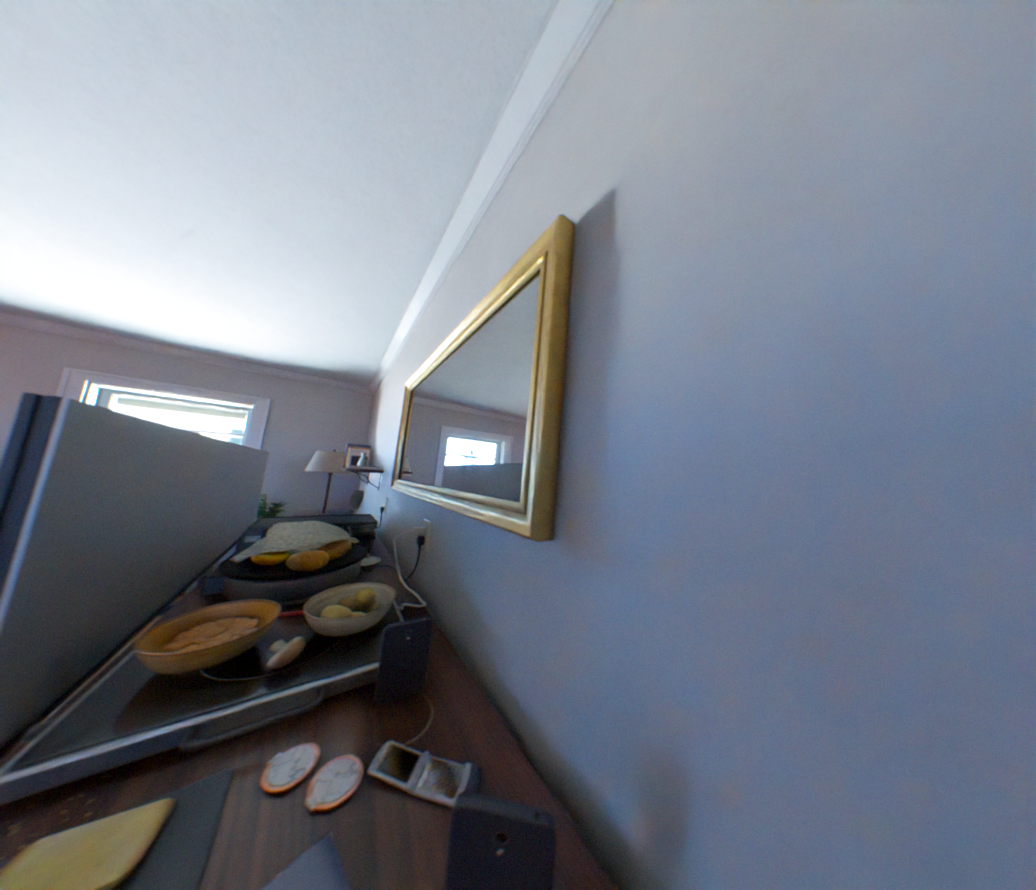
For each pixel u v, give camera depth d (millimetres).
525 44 515
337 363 2145
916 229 162
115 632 556
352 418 2674
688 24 314
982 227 145
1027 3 143
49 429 362
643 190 333
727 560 214
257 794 263
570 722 311
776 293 213
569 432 379
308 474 2457
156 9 497
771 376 208
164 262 1139
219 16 501
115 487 485
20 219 965
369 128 654
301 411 2450
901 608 149
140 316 1588
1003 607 127
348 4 481
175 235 998
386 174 754
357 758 297
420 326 1339
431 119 631
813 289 196
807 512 183
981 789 125
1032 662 120
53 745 266
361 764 291
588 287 390
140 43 539
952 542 139
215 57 552
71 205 900
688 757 217
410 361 1424
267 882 202
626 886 240
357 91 591
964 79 156
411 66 550
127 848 212
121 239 1030
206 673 366
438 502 675
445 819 252
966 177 151
